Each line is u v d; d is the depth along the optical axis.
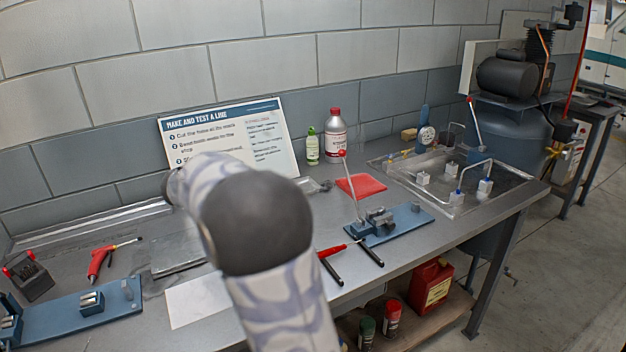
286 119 1.220
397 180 1.121
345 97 1.306
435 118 1.625
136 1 0.829
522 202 0.965
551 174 2.441
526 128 1.254
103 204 1.024
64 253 0.836
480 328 1.520
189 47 0.953
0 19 0.664
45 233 0.916
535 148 1.276
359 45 1.232
